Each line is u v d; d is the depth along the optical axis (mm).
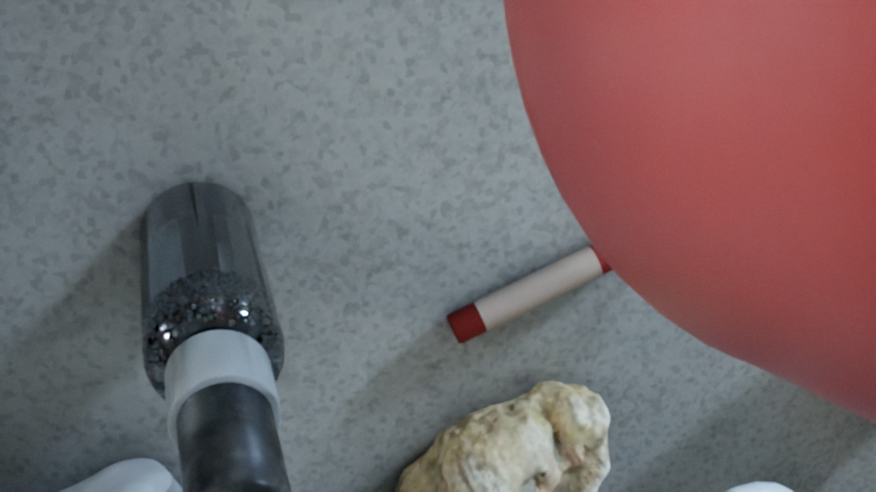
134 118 227
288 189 247
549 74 77
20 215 230
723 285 66
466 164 259
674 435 335
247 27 224
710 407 333
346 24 231
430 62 242
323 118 241
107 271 243
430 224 265
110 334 252
